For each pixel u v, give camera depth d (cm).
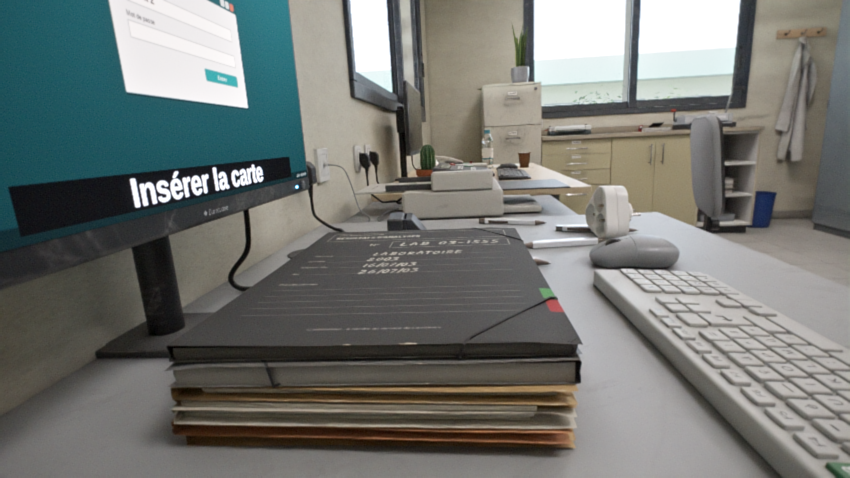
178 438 28.3
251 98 47.7
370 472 24.5
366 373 25.2
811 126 403.9
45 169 24.3
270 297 33.5
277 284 36.5
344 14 133.4
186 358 26.1
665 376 32.5
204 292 60.0
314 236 88.7
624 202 71.9
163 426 29.6
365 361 25.3
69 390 34.8
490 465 24.6
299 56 97.0
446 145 433.4
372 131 168.9
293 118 59.1
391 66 246.5
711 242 68.9
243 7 46.6
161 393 33.7
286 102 56.9
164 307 41.9
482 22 406.3
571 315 44.2
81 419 30.9
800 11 384.4
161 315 41.9
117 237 29.2
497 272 36.8
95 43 27.8
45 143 24.3
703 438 25.9
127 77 30.3
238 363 25.8
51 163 24.6
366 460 25.5
